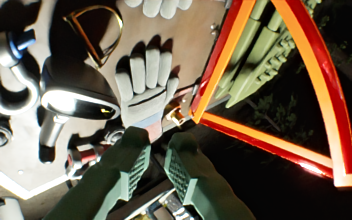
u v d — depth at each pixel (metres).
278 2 0.196
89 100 0.121
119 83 0.241
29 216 1.410
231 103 0.540
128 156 0.090
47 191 1.358
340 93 0.175
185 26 0.264
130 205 0.538
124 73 0.234
